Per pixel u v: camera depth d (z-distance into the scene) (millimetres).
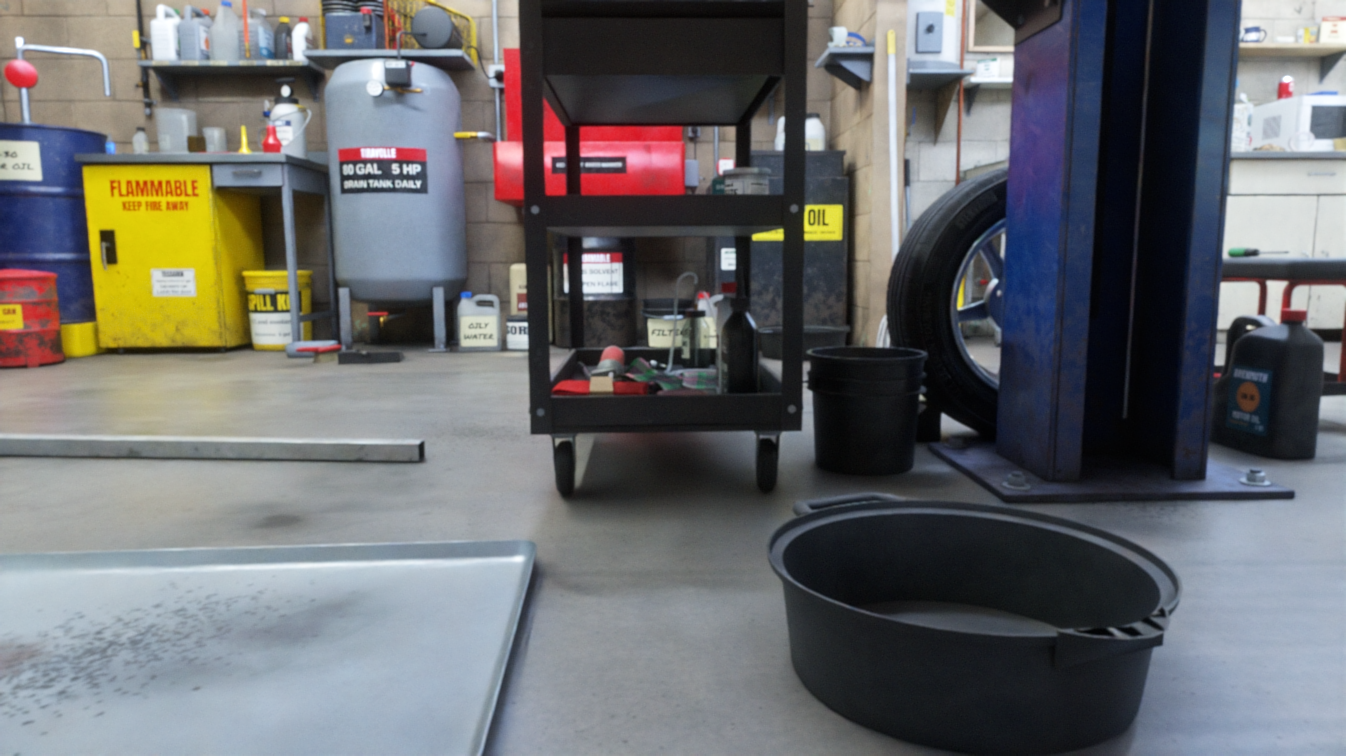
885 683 773
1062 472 1603
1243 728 798
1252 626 1016
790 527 1013
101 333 3987
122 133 4379
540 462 1852
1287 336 1811
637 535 1362
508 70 4253
